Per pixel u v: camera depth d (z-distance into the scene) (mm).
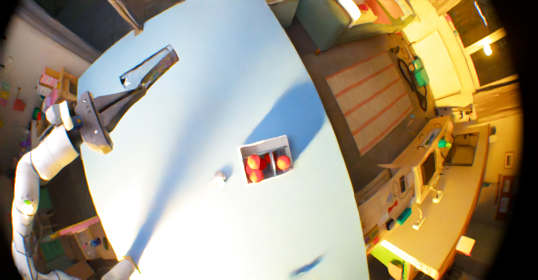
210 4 651
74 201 1257
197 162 588
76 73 872
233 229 571
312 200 591
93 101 224
